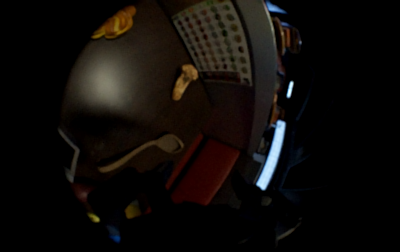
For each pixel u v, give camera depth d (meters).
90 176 0.122
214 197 0.747
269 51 0.149
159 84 0.277
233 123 0.605
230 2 0.059
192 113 0.451
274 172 3.657
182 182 0.903
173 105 0.353
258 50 0.169
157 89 0.279
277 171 3.542
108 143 0.190
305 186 0.808
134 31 0.118
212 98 0.514
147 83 0.244
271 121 0.385
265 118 0.377
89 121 0.126
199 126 0.527
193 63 0.361
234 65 0.262
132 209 0.237
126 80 0.188
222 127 0.746
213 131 0.927
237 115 0.512
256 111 0.382
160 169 0.081
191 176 0.909
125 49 0.137
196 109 0.464
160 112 0.318
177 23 0.179
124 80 0.183
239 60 0.235
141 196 0.326
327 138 0.661
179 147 0.345
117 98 0.186
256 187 0.065
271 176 4.028
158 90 0.283
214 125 0.799
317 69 0.795
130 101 0.222
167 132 0.370
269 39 0.117
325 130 0.792
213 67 0.316
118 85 0.175
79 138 0.097
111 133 0.195
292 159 2.658
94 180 0.135
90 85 0.100
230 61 0.256
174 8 0.115
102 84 0.132
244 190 0.075
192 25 0.178
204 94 0.473
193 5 0.100
